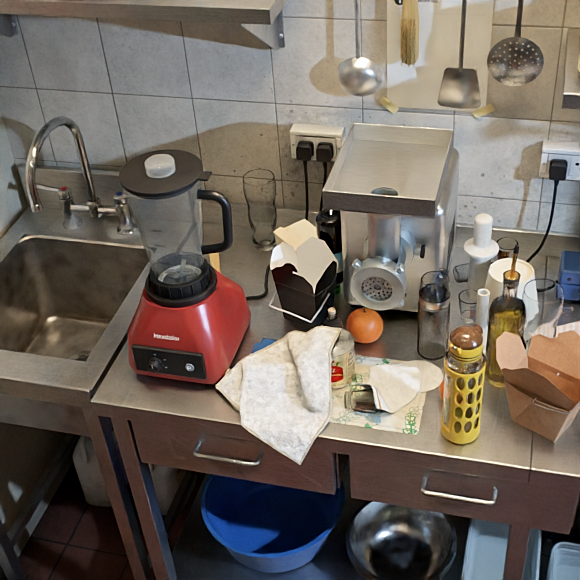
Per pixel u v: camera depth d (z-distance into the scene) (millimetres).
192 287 1708
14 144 2279
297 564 2183
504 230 2023
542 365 1633
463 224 2049
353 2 1815
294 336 1775
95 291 2306
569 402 1513
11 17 2041
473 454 1602
